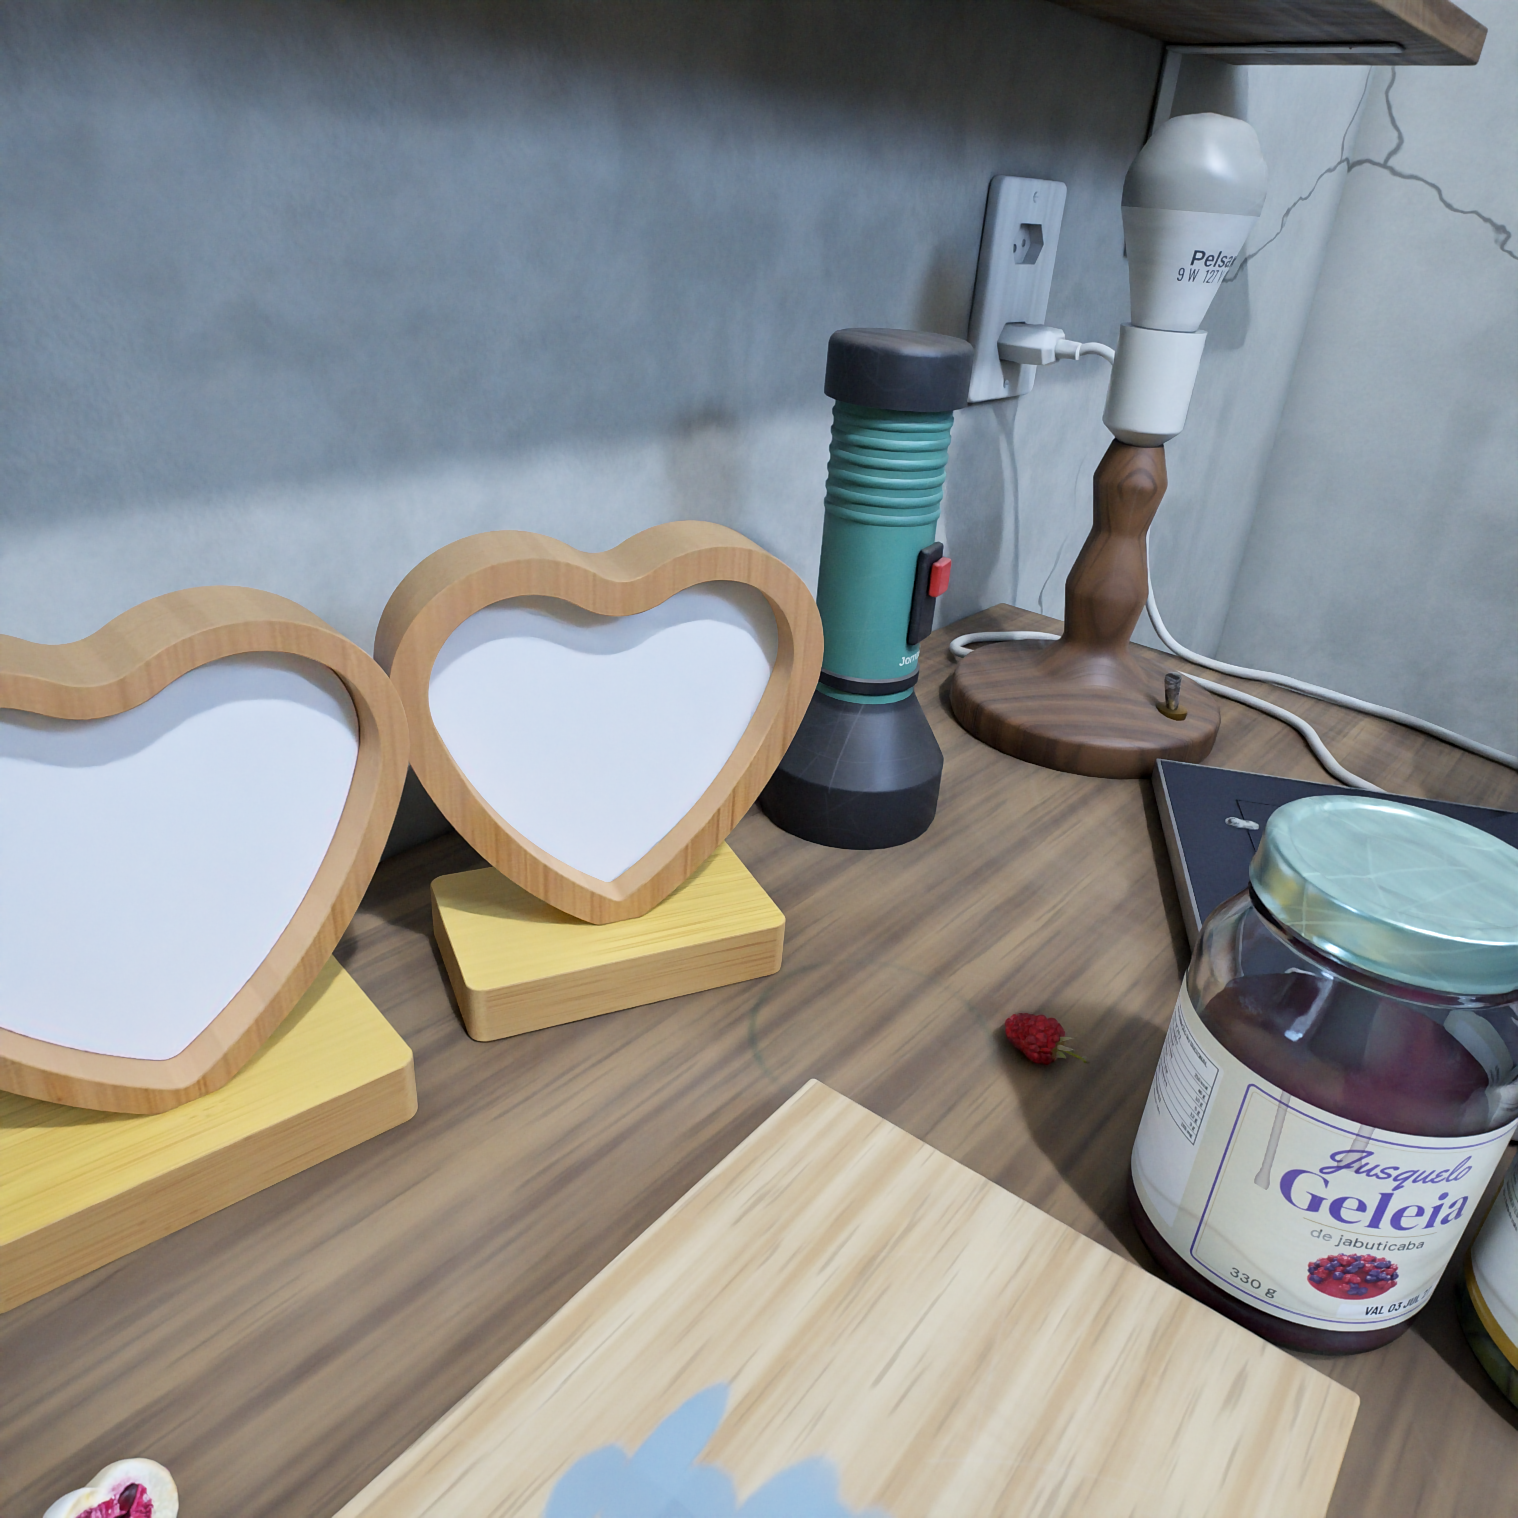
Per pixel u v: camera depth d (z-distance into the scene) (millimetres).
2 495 306
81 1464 235
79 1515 208
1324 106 931
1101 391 798
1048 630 736
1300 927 245
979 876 463
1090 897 455
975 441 689
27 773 251
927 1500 223
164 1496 219
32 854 259
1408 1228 252
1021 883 460
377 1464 239
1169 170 471
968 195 596
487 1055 350
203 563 354
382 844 305
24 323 296
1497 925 233
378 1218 294
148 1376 252
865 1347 251
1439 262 1005
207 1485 233
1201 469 1007
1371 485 1094
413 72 351
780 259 504
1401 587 1105
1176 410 520
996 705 568
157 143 305
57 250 296
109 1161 279
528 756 352
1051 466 779
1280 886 250
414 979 380
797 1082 349
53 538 319
